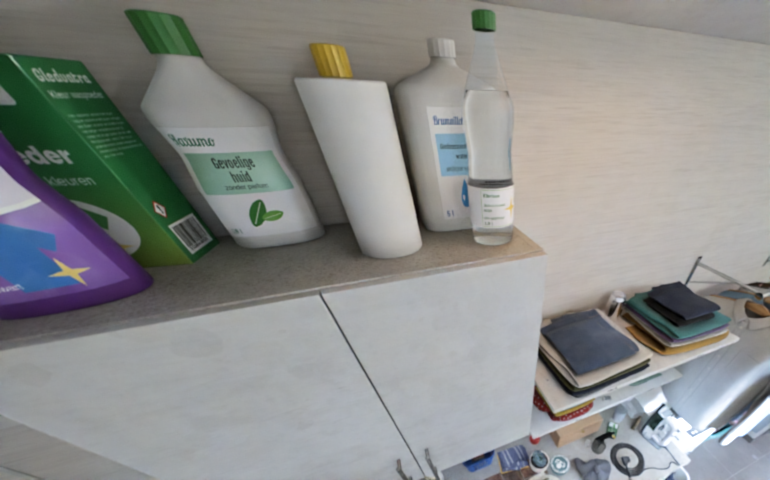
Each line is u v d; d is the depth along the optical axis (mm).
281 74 452
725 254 1364
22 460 665
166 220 423
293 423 533
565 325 1007
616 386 903
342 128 356
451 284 479
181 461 485
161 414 418
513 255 515
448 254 507
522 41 548
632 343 921
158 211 413
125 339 340
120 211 390
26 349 309
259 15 409
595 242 965
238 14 402
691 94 761
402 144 574
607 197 866
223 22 401
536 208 791
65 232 321
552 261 941
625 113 721
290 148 511
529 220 806
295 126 496
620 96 689
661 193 945
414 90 430
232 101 391
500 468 1473
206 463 510
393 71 502
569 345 907
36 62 308
